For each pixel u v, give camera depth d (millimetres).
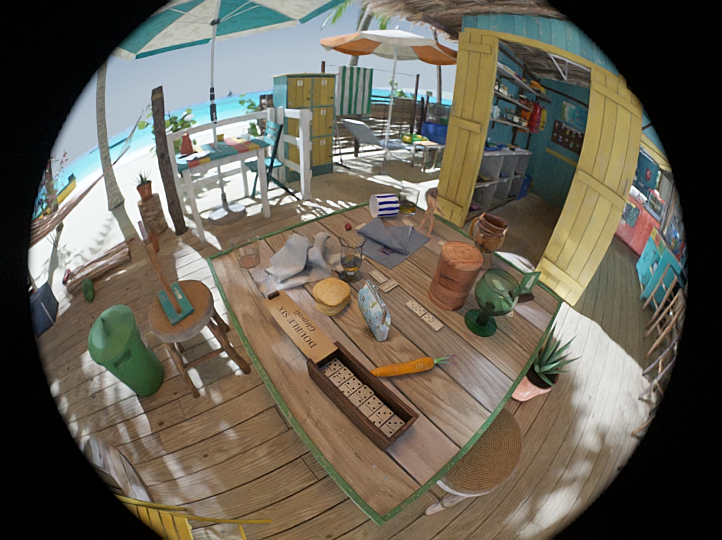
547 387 966
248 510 667
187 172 1633
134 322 877
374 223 895
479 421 421
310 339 495
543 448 874
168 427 883
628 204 2673
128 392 941
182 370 946
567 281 1649
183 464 754
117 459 557
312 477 852
